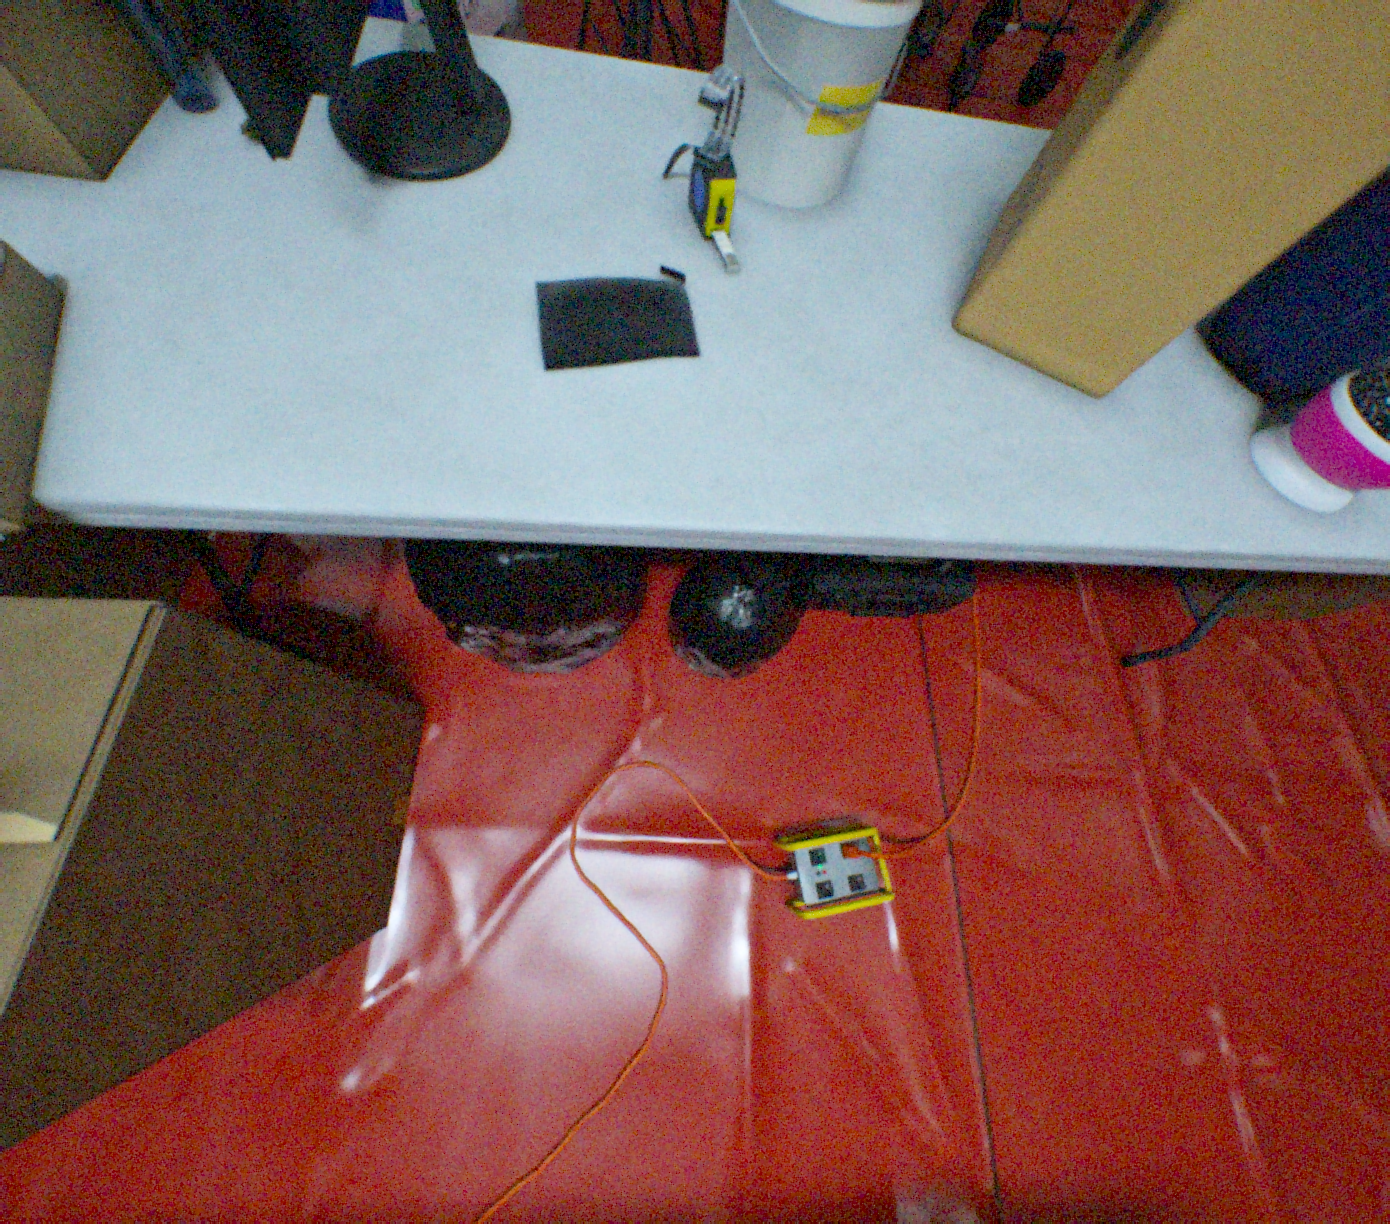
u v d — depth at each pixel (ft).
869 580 3.529
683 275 1.655
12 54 1.291
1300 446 1.625
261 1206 2.390
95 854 1.258
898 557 3.633
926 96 7.516
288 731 1.966
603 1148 2.627
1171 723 4.032
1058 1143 2.893
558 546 2.388
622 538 1.398
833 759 3.561
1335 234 1.565
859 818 3.431
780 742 3.557
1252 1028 3.260
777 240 1.850
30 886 1.161
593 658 3.459
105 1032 1.296
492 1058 2.704
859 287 1.810
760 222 1.877
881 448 1.531
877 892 3.039
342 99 1.734
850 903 2.908
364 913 2.594
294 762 2.007
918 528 1.434
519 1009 2.798
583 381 1.475
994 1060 3.005
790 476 1.444
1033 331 1.671
